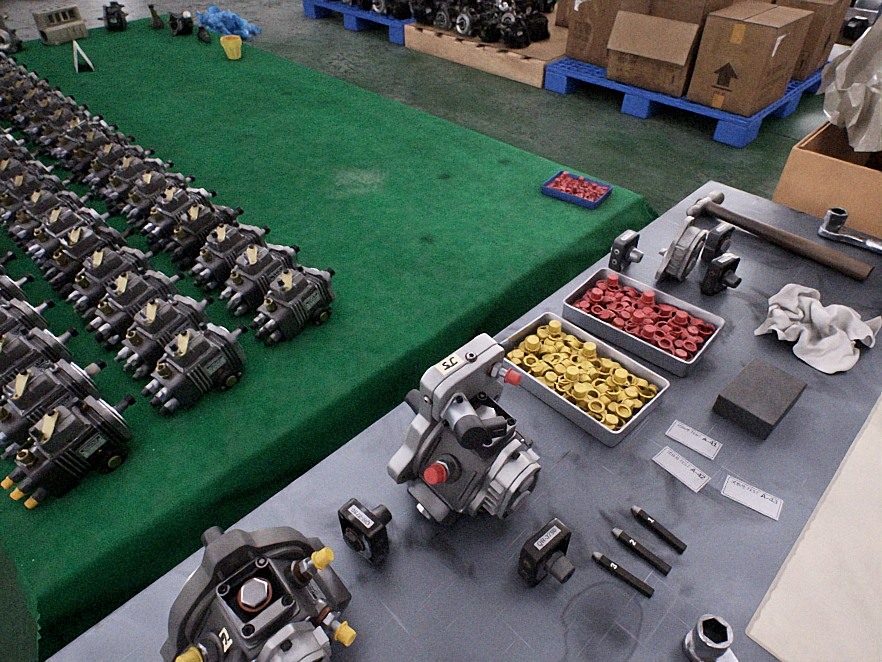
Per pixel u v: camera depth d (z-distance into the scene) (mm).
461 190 2033
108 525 1077
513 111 2963
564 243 1778
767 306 913
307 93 2740
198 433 1236
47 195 1726
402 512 646
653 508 648
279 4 4661
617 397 749
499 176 2110
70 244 1530
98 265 1451
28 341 1291
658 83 2774
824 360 808
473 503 593
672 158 2552
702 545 615
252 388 1333
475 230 1835
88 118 2174
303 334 1472
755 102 2530
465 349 562
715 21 2474
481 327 1584
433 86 3240
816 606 567
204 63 3084
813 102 3038
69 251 1558
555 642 544
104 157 1946
